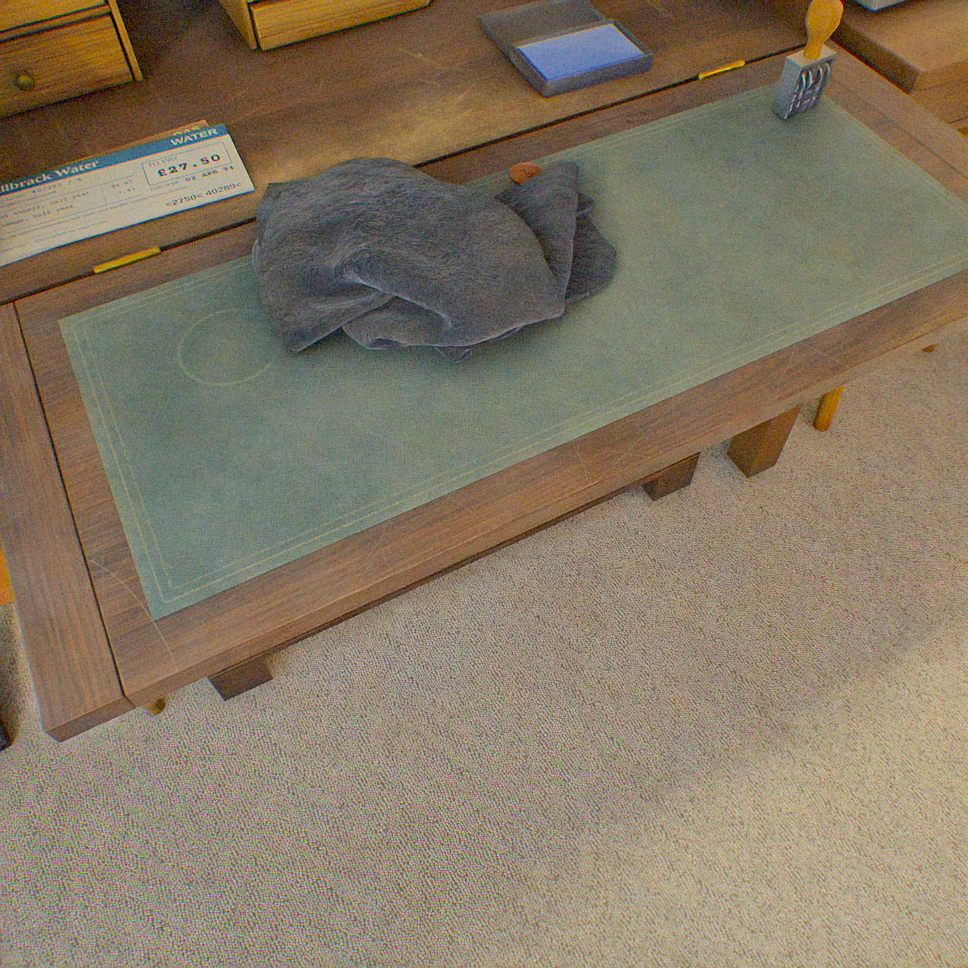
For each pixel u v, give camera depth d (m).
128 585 0.477
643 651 1.251
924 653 1.243
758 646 1.253
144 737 1.187
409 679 1.232
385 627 1.278
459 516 0.501
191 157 0.693
